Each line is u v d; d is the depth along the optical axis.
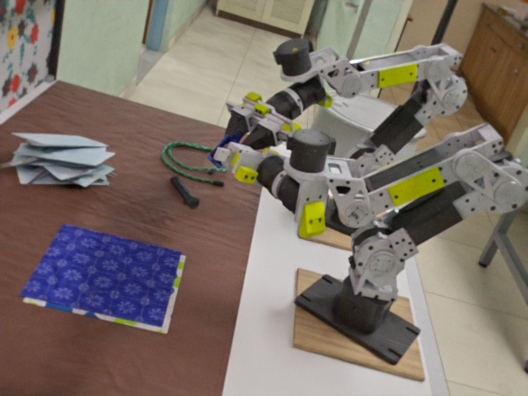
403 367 1.069
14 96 1.542
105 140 1.514
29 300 0.972
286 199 0.992
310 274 1.238
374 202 1.000
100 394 0.855
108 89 3.498
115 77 3.585
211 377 0.939
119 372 0.898
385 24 3.700
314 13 6.948
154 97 4.173
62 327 0.943
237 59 5.461
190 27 5.949
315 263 1.297
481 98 6.292
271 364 1.000
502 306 3.067
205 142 1.664
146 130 1.628
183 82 4.579
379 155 1.347
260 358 1.005
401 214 1.072
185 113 4.081
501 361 2.669
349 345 1.080
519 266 2.979
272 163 1.054
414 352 1.113
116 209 1.265
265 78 5.209
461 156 0.960
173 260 1.164
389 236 1.036
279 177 1.026
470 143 1.021
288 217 1.435
